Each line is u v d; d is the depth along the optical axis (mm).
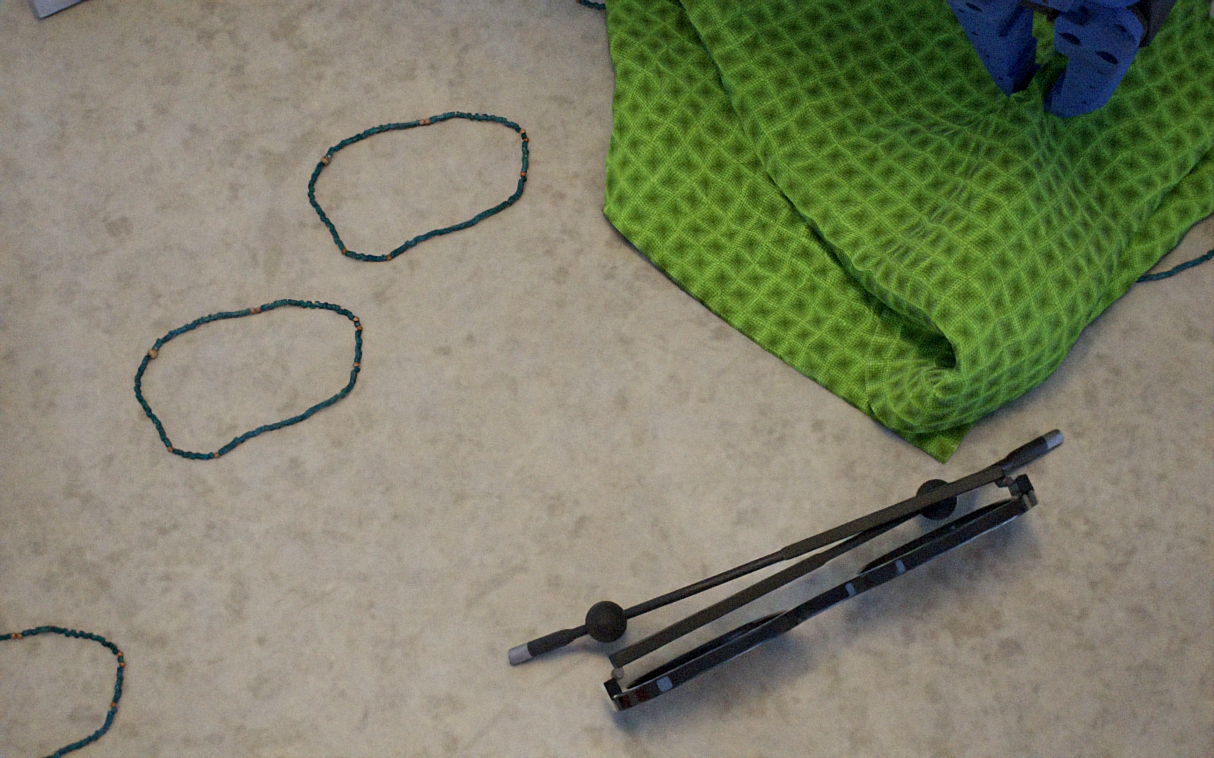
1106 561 706
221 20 780
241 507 718
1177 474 715
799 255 742
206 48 777
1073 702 690
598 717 692
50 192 759
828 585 705
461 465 722
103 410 731
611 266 745
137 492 721
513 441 724
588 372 732
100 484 722
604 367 732
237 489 720
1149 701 690
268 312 742
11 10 783
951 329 688
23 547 715
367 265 747
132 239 752
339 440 725
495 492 718
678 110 752
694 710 692
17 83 773
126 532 716
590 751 688
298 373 734
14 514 719
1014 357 696
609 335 736
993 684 693
